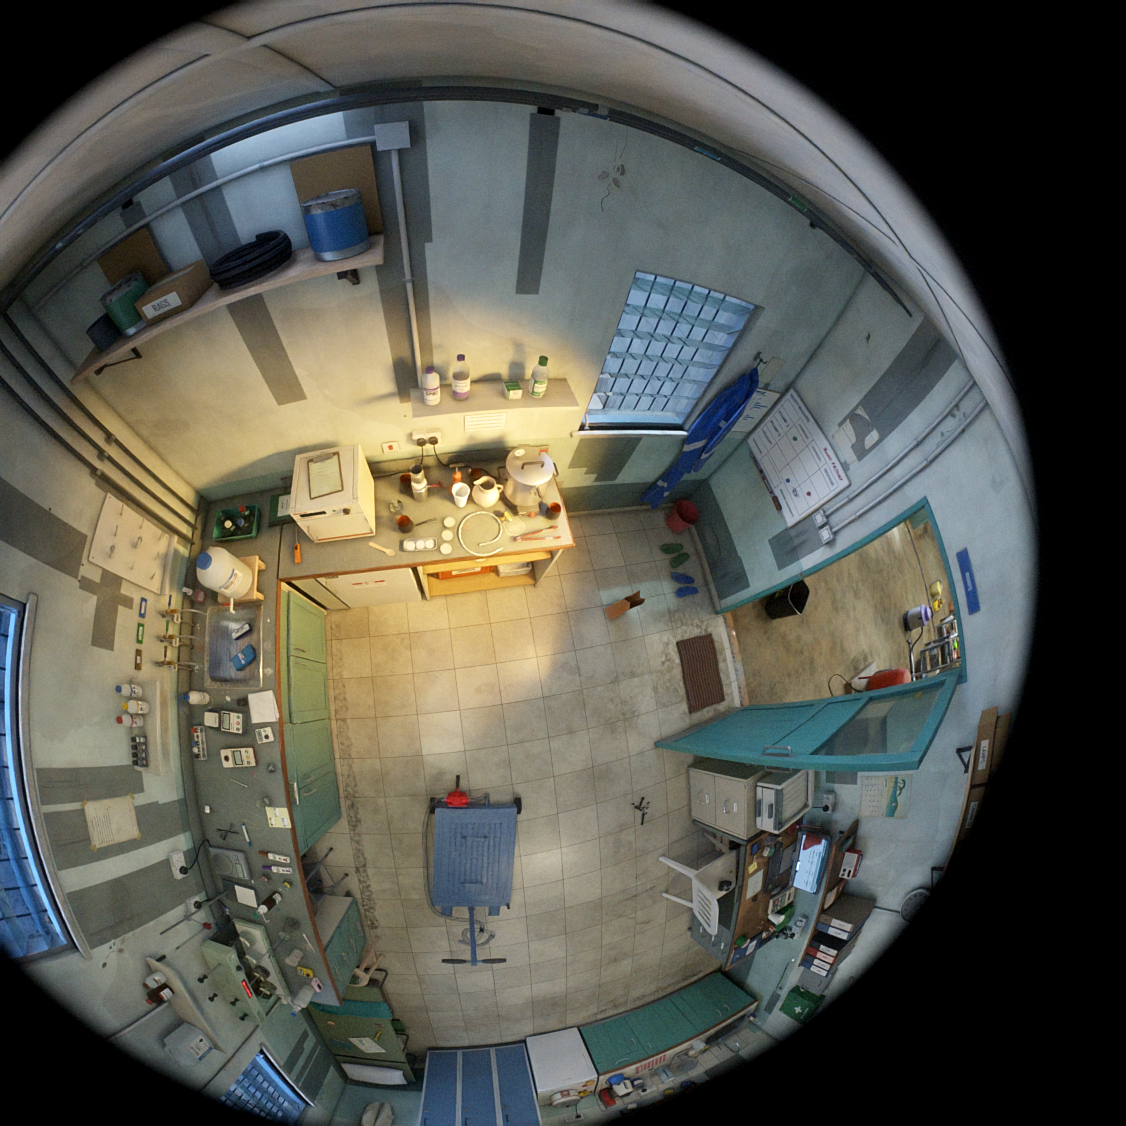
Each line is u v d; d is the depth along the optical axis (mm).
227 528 1901
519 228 797
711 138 302
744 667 2262
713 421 1630
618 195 635
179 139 246
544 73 214
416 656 2472
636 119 245
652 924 1452
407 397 1504
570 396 1407
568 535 1807
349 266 691
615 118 289
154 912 623
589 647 2440
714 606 2482
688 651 2362
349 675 2429
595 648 2434
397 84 310
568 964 1381
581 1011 1053
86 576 975
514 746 2201
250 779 1369
